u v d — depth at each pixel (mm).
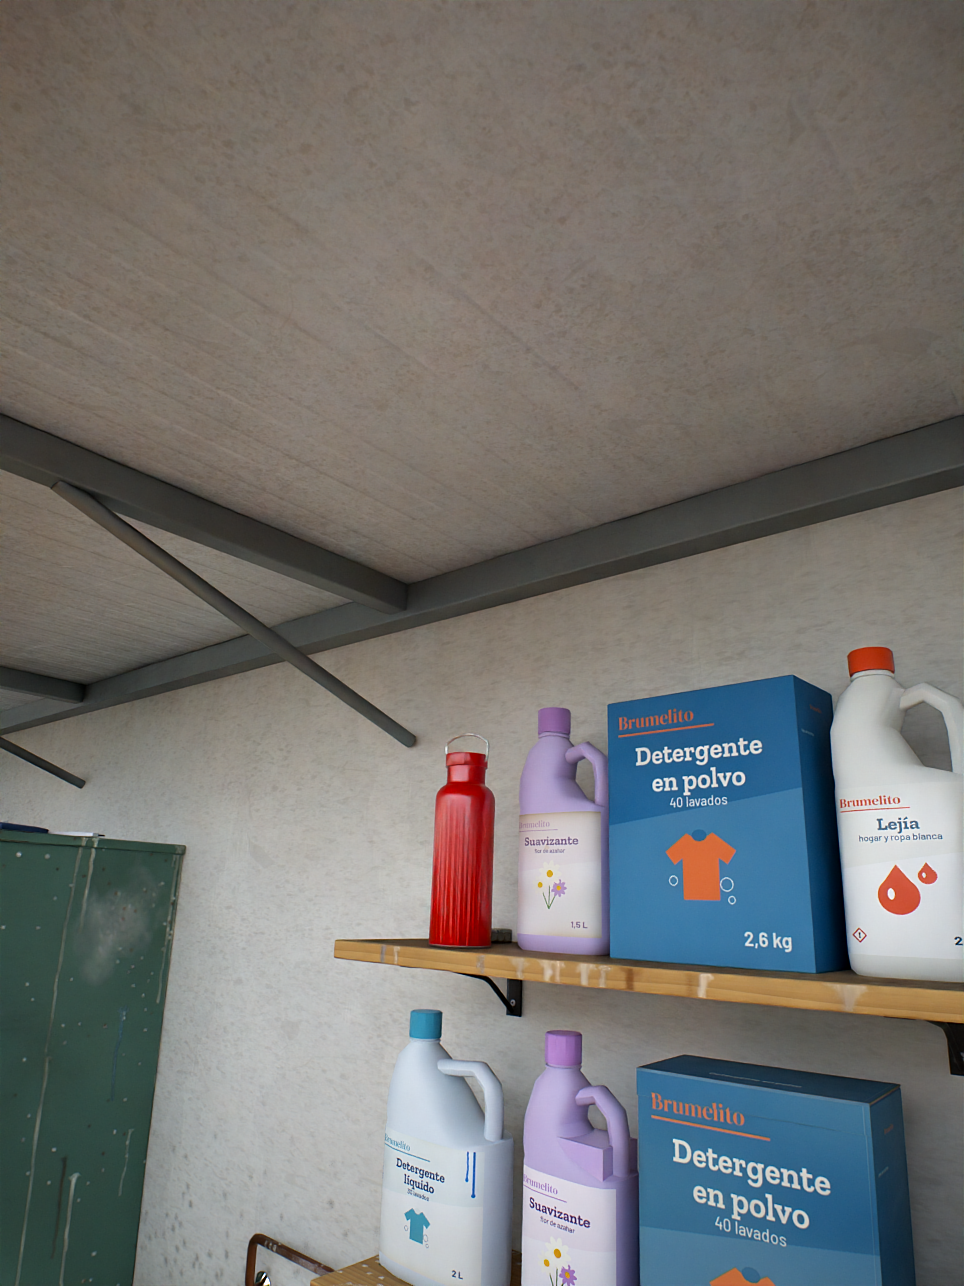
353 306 728
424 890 1244
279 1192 1285
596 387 832
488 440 937
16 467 926
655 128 546
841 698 767
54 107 541
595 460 971
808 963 700
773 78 507
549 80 516
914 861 669
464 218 628
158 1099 1561
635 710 888
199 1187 1417
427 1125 927
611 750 896
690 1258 700
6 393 871
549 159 573
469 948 912
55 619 1623
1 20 482
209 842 1662
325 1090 1275
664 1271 710
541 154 570
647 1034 956
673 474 996
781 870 737
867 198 593
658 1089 756
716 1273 683
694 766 823
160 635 1703
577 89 521
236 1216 1337
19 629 1696
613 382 823
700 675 1030
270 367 817
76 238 656
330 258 672
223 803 1663
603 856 902
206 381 843
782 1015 863
